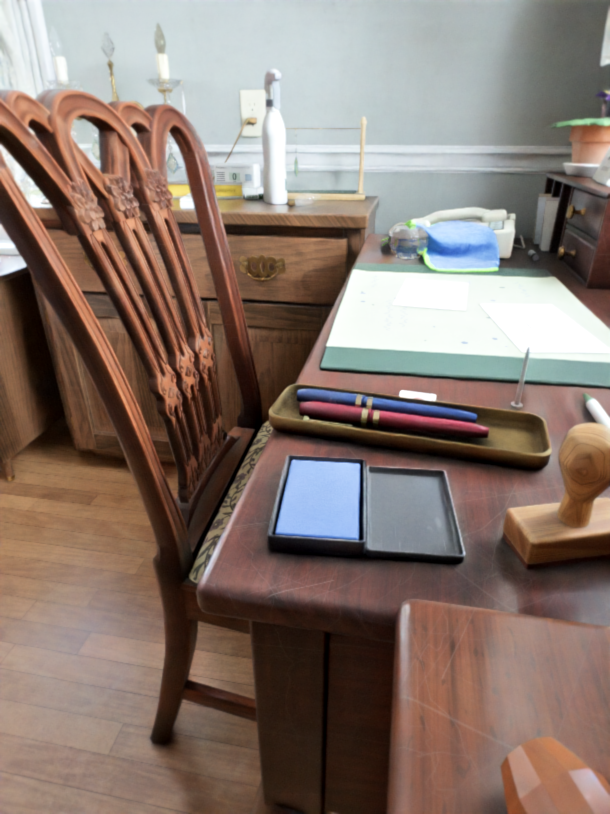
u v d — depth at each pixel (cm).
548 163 135.9
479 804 14.2
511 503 32.0
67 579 127.0
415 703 16.7
